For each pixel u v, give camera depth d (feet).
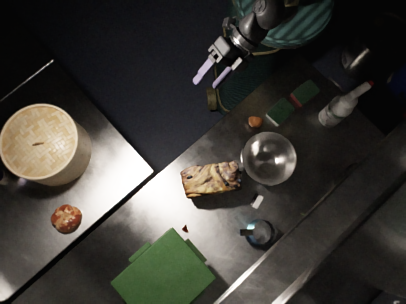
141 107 7.849
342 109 4.142
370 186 2.694
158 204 4.485
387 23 7.077
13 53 4.953
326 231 2.625
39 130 4.039
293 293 1.483
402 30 7.047
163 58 8.090
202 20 8.289
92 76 7.994
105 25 8.254
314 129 4.693
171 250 3.730
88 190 4.478
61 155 4.025
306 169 4.583
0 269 4.281
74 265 4.331
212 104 7.454
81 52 8.113
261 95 4.787
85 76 7.994
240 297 2.529
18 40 4.994
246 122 4.709
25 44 4.982
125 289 3.649
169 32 8.223
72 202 4.447
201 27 8.252
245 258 4.354
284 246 2.602
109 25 8.254
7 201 4.447
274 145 4.579
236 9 4.422
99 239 4.395
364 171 2.718
